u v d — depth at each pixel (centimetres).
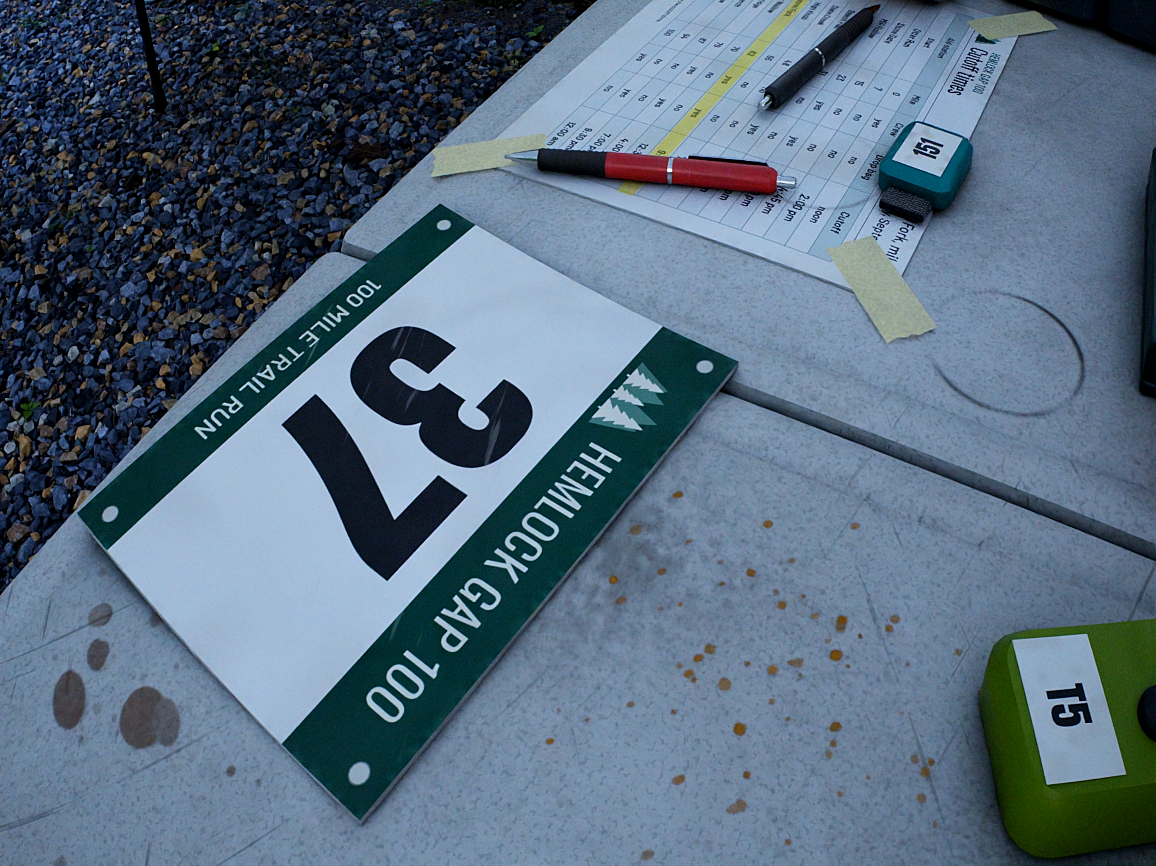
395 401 39.3
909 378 38.6
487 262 44.6
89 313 184.6
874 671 30.3
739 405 38.4
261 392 39.7
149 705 31.0
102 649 32.6
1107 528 33.4
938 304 41.5
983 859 25.9
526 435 37.8
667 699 30.3
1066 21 59.6
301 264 189.4
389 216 48.6
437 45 246.7
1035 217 45.3
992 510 34.0
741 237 45.2
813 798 27.7
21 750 30.0
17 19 295.8
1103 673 26.7
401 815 28.3
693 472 36.2
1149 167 48.0
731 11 61.1
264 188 209.3
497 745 29.6
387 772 29.0
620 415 38.1
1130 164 48.2
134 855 27.6
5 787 29.1
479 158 51.2
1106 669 26.8
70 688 31.5
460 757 29.4
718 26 59.8
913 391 38.2
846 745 28.7
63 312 186.4
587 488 35.8
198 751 29.9
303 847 27.7
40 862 27.4
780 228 45.5
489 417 38.5
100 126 240.2
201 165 218.4
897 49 56.8
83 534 36.3
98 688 31.6
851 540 33.7
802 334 40.7
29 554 145.4
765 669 30.7
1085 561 32.2
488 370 40.2
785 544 33.8
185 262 192.0
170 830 28.2
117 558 34.5
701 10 61.5
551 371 40.0
